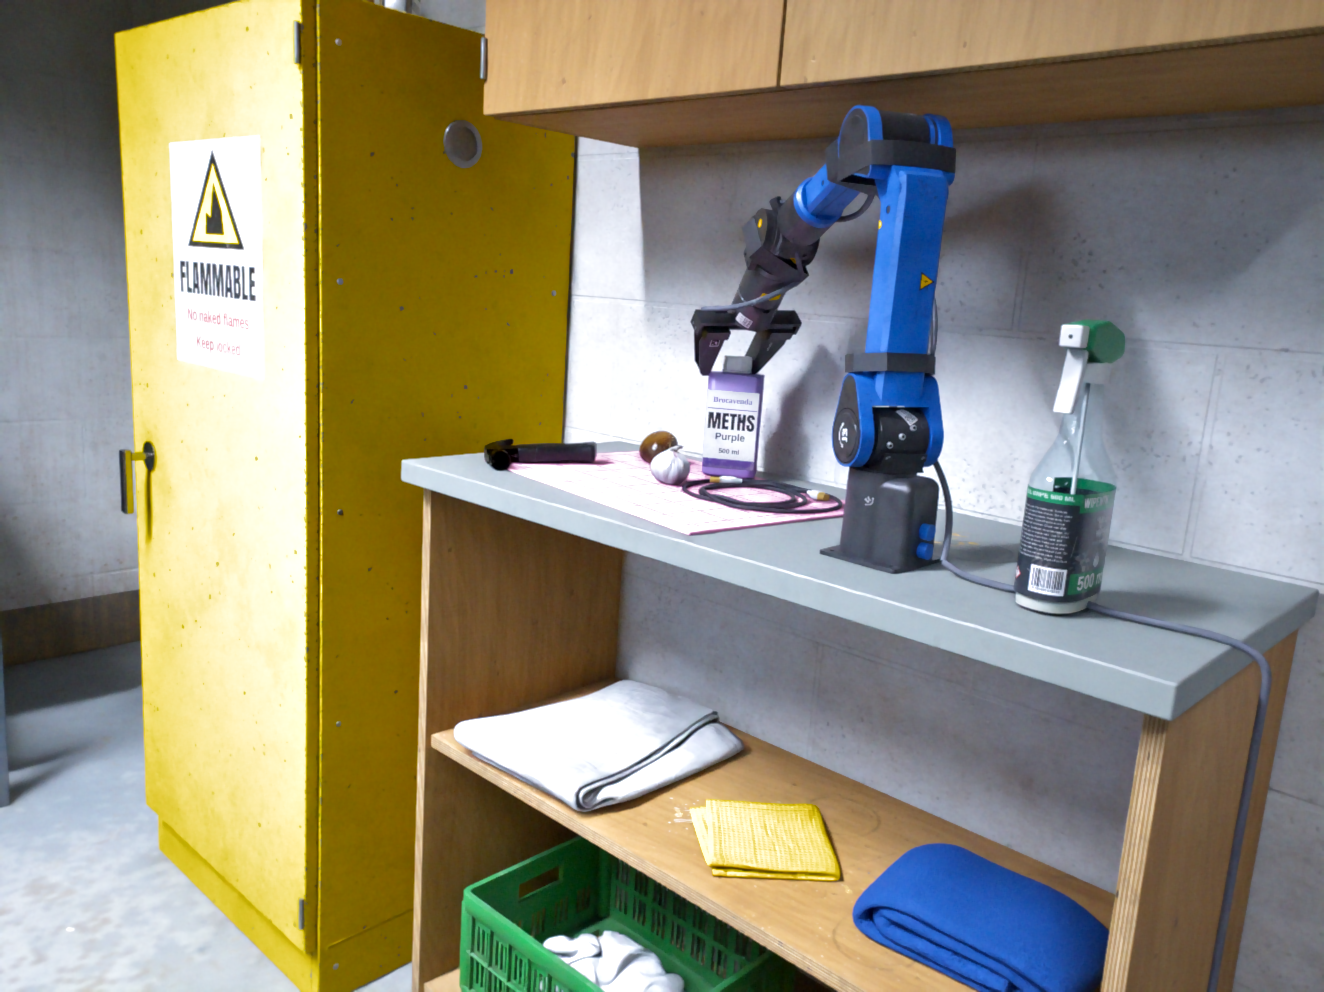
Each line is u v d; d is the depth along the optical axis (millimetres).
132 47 1712
